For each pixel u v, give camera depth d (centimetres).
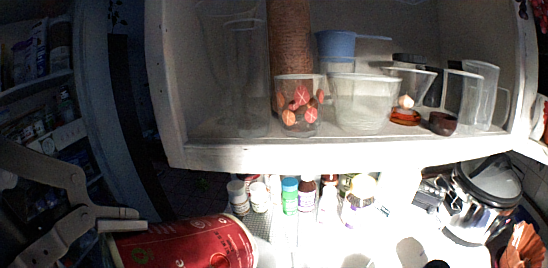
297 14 21.8
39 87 29.2
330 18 37.2
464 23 20.3
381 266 30.5
